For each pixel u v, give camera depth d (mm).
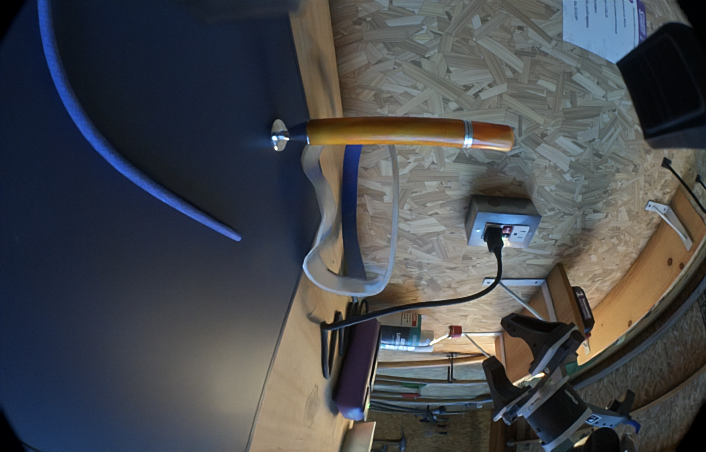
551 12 149
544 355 143
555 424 112
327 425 300
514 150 298
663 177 195
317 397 254
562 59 187
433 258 482
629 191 257
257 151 127
